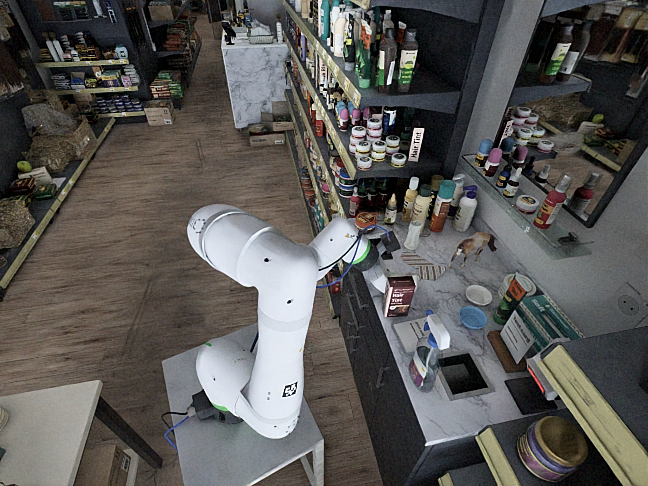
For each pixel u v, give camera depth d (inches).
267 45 144.97
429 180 62.87
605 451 15.94
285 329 24.25
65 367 76.11
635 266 32.84
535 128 41.67
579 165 36.48
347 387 73.01
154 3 189.77
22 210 100.50
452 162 57.15
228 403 31.89
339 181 69.85
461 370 48.56
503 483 24.86
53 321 85.21
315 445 37.16
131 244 106.64
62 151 129.64
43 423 39.99
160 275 96.93
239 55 145.54
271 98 159.68
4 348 79.54
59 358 77.73
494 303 45.55
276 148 155.72
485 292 46.06
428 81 53.25
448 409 35.26
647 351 18.47
